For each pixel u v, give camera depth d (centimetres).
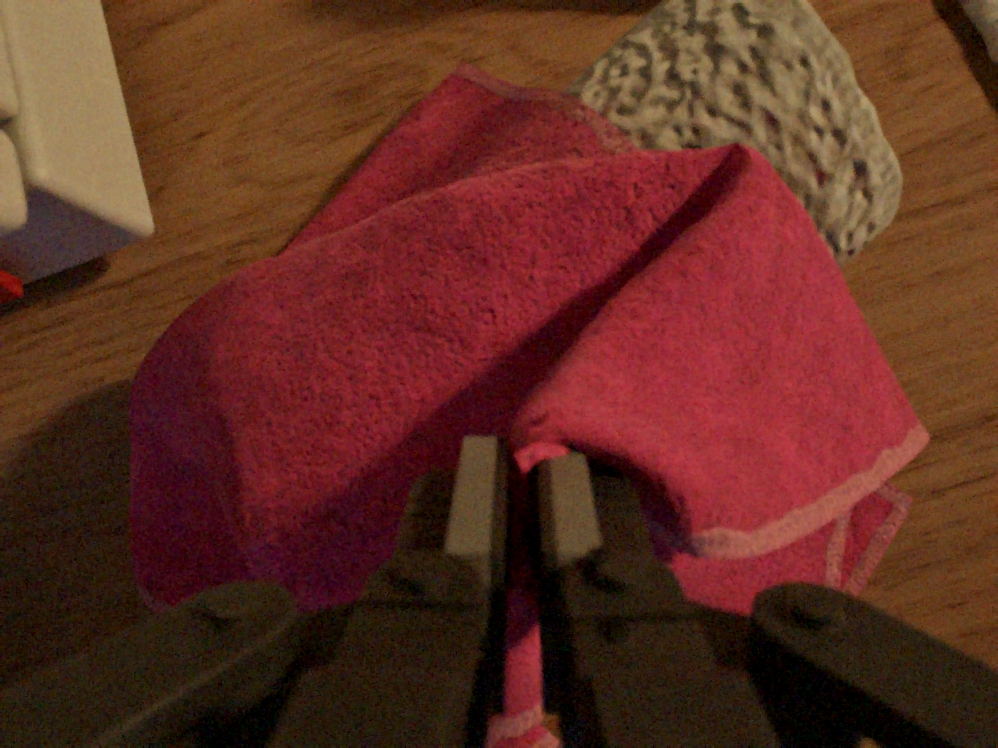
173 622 8.1
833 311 16.1
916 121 22.9
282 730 6.1
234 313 18.9
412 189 23.0
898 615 21.5
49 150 20.7
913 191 22.7
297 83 26.2
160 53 27.1
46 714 6.9
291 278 18.1
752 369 14.6
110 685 7.3
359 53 25.9
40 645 25.3
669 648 7.7
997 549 21.3
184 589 24.3
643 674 6.6
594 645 7.7
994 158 22.5
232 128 26.3
